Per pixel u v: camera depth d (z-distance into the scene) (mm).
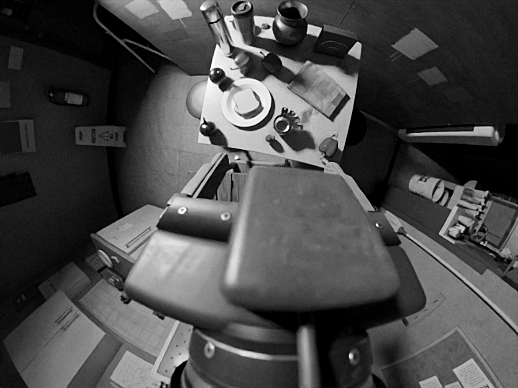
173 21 345
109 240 795
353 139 754
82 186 977
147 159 1363
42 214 487
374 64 430
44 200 510
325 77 413
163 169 1394
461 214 409
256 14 339
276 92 471
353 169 1239
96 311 541
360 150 1163
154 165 1384
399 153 1106
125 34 727
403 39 210
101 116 1004
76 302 479
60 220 701
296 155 557
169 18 319
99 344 289
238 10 231
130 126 1220
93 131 853
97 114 940
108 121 1129
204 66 848
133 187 1521
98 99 871
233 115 509
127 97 1083
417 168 1124
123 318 635
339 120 485
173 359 244
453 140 486
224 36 303
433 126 605
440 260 417
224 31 282
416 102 502
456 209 407
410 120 725
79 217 960
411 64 293
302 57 402
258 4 283
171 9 267
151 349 533
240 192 529
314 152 545
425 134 701
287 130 492
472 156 670
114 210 1556
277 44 388
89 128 798
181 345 300
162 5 232
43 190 494
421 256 587
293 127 470
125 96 1076
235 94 460
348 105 456
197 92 721
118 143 1200
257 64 430
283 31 296
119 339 476
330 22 301
